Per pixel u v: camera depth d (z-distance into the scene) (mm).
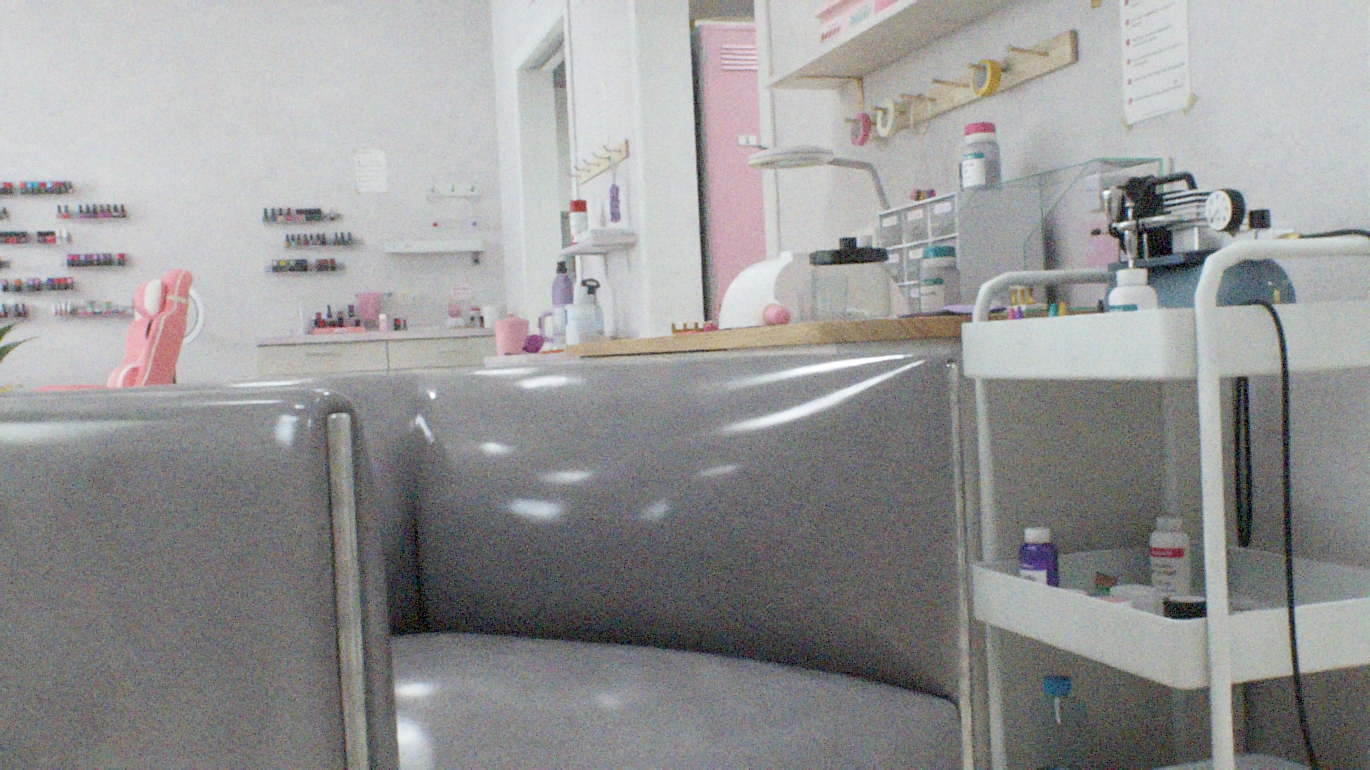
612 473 1230
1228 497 1761
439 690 975
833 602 1158
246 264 6709
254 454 652
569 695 975
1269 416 1726
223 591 668
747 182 4491
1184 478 1741
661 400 1259
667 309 4437
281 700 648
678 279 4447
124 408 725
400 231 6928
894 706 1108
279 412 645
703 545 1183
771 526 1167
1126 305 1311
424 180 6961
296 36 6768
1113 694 1713
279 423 644
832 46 2540
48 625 758
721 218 4465
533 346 4602
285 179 6759
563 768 872
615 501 1220
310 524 634
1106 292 1586
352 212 6856
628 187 4643
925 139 2571
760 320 1790
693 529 1187
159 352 5653
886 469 1152
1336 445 1621
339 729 637
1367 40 1543
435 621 1340
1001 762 1605
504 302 7089
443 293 6995
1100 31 2025
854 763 1029
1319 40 1612
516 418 1329
